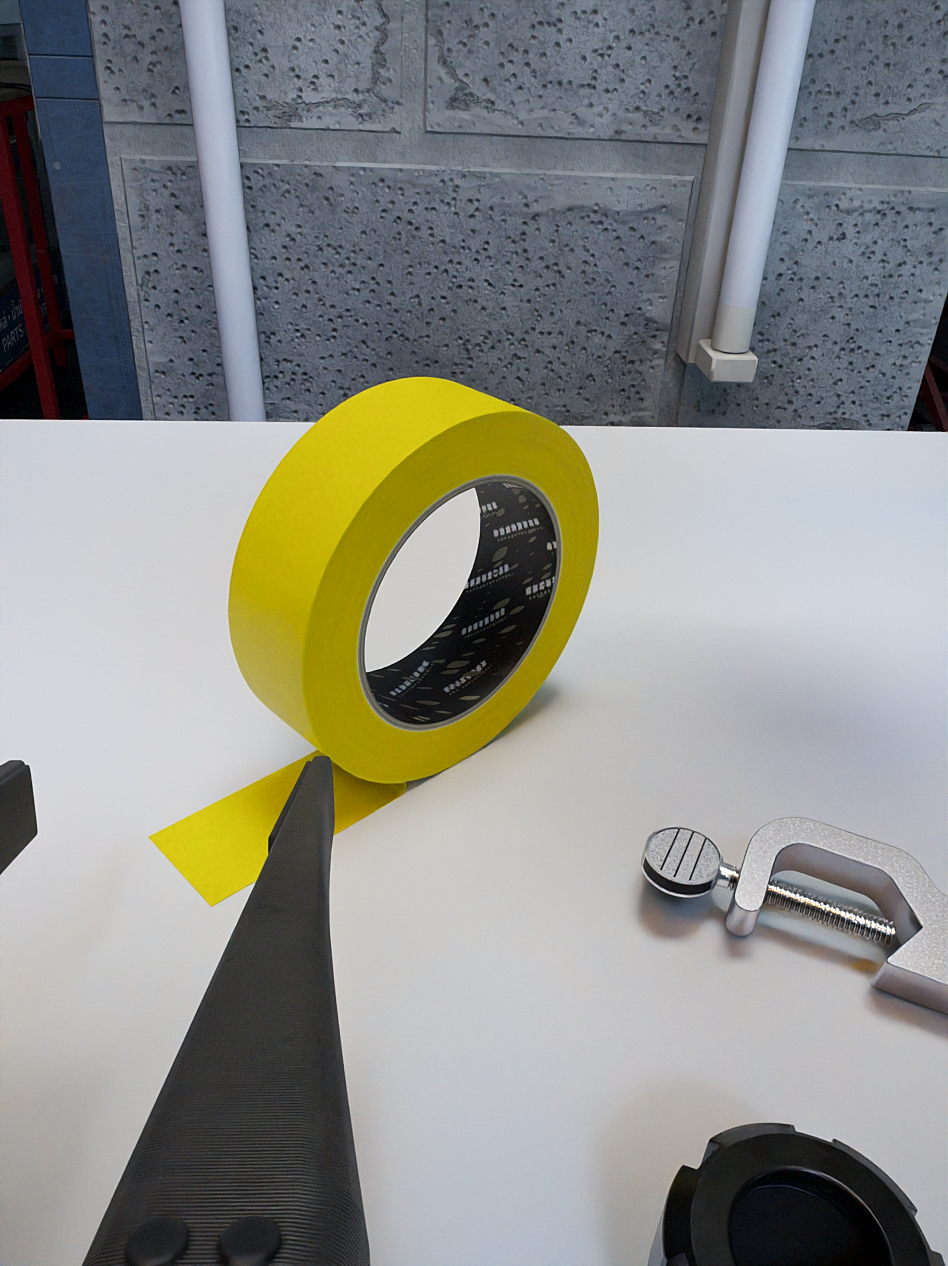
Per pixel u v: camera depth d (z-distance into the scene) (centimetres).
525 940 25.7
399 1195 20.0
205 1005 10.0
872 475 53.2
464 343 71.7
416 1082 22.2
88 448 51.4
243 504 46.6
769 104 58.4
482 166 65.5
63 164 63.4
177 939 25.2
